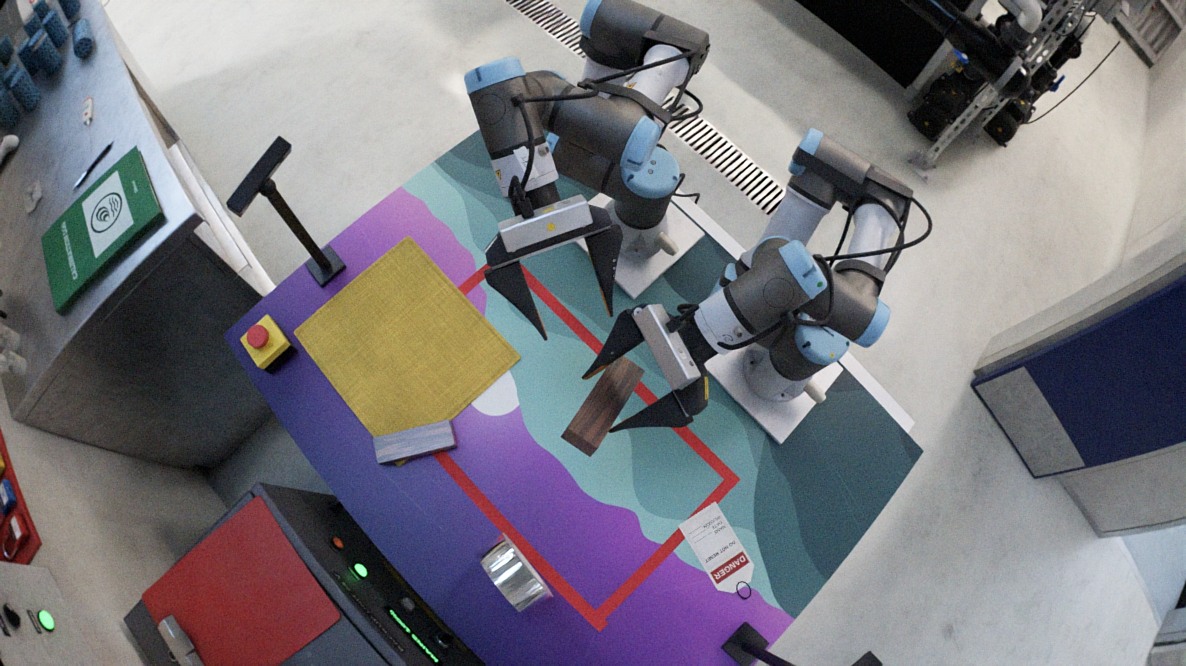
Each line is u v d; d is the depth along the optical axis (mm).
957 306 1986
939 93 2022
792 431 1000
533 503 924
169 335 1019
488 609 863
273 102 1990
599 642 862
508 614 864
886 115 2248
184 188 892
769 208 2023
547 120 634
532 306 652
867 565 1661
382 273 1016
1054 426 1586
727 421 996
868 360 1878
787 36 2333
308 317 981
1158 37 2741
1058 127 2440
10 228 813
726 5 2357
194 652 676
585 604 880
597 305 1039
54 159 874
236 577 730
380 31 2139
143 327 935
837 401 1025
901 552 1681
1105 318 1275
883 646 1579
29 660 288
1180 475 1216
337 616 734
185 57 2046
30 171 860
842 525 955
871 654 568
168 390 1128
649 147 623
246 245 1326
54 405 809
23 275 788
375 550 1074
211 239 1035
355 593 791
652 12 718
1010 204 2190
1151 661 1537
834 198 773
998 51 1428
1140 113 2728
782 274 580
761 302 592
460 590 868
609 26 726
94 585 687
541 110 605
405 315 996
